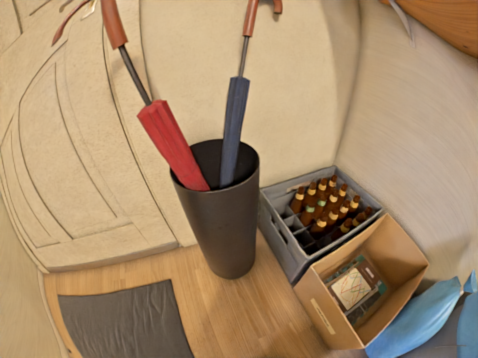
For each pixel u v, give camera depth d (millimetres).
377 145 534
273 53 383
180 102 380
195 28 285
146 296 528
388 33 292
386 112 456
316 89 499
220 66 362
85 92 259
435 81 215
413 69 284
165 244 667
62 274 492
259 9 295
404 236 452
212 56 340
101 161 372
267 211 620
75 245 473
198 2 244
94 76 250
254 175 334
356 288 493
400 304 290
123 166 411
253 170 446
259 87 432
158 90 341
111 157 381
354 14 341
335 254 467
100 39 202
